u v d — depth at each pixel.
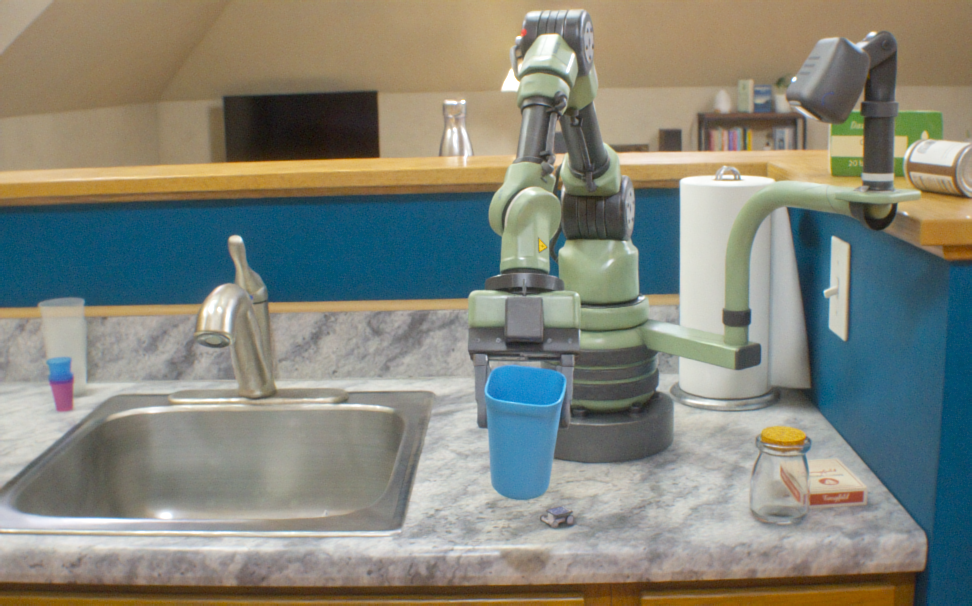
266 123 8.184
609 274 1.294
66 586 1.102
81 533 1.104
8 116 5.824
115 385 1.661
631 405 1.312
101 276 1.668
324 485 1.545
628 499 1.178
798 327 1.486
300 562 1.067
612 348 1.288
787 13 7.633
